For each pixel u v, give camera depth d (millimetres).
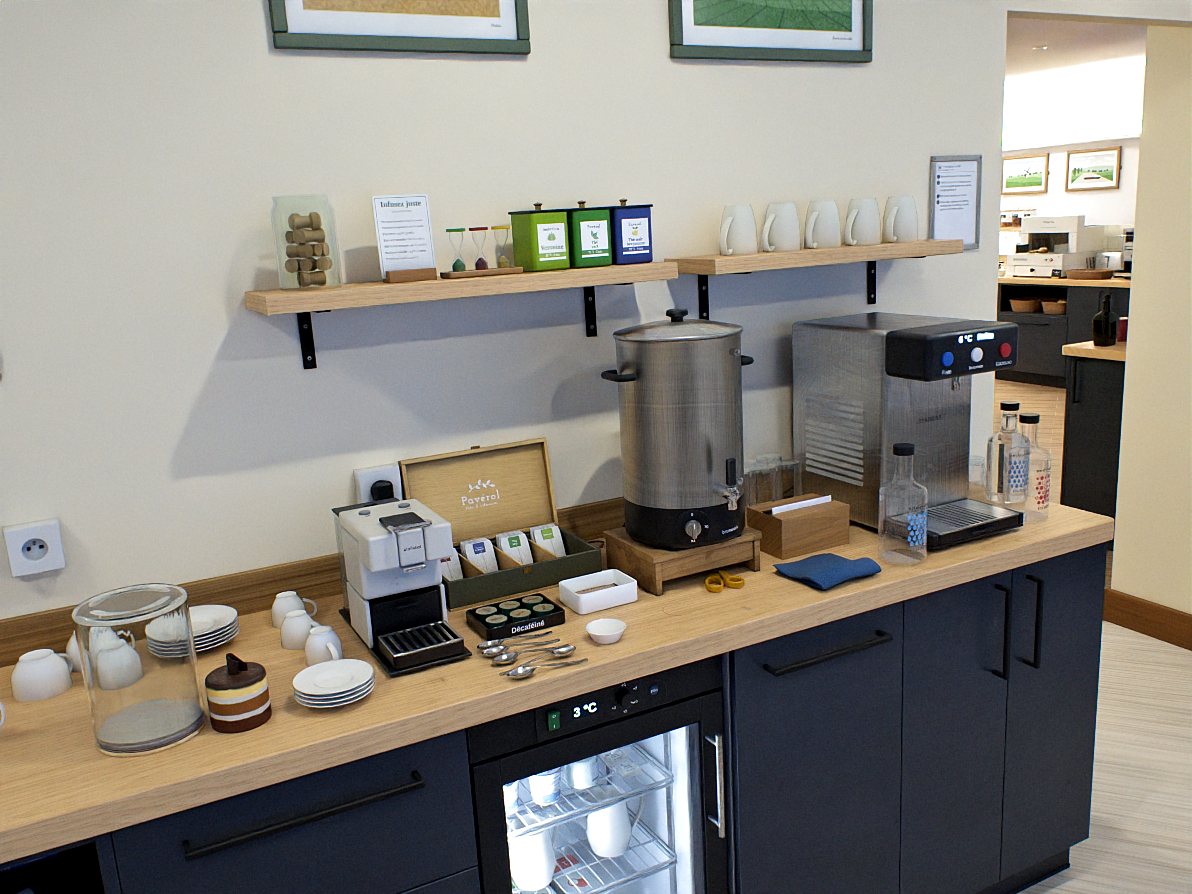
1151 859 2490
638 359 1846
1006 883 2373
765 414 2458
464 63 1962
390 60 1896
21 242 1672
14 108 1634
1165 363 3525
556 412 2191
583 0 2053
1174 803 2709
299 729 1475
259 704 1486
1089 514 2249
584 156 2115
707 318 2321
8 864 1293
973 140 2615
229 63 1769
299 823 1426
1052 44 6659
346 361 1958
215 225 1806
